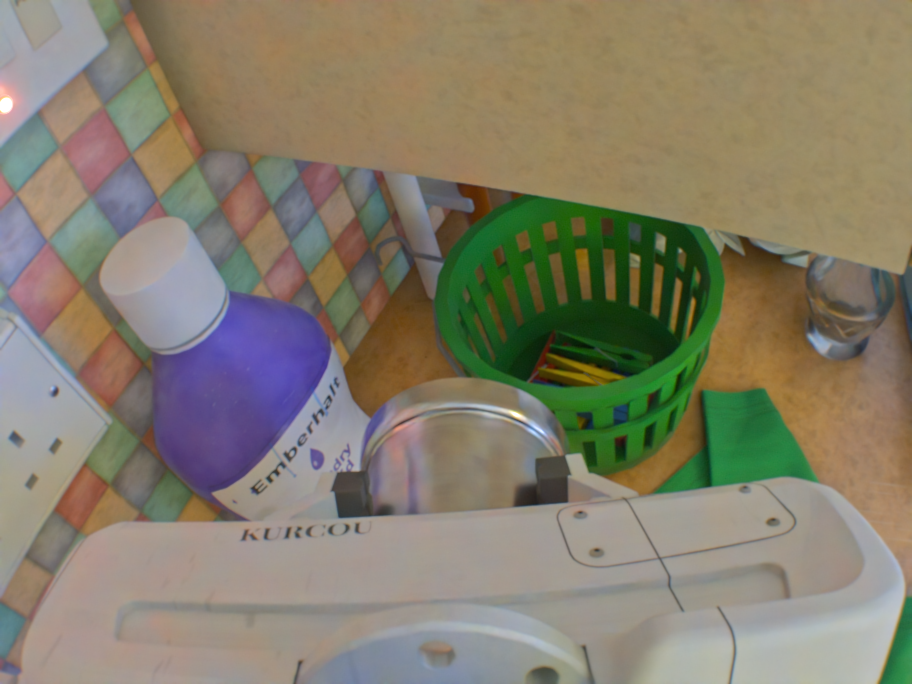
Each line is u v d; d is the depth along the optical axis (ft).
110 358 1.180
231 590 0.475
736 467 1.425
